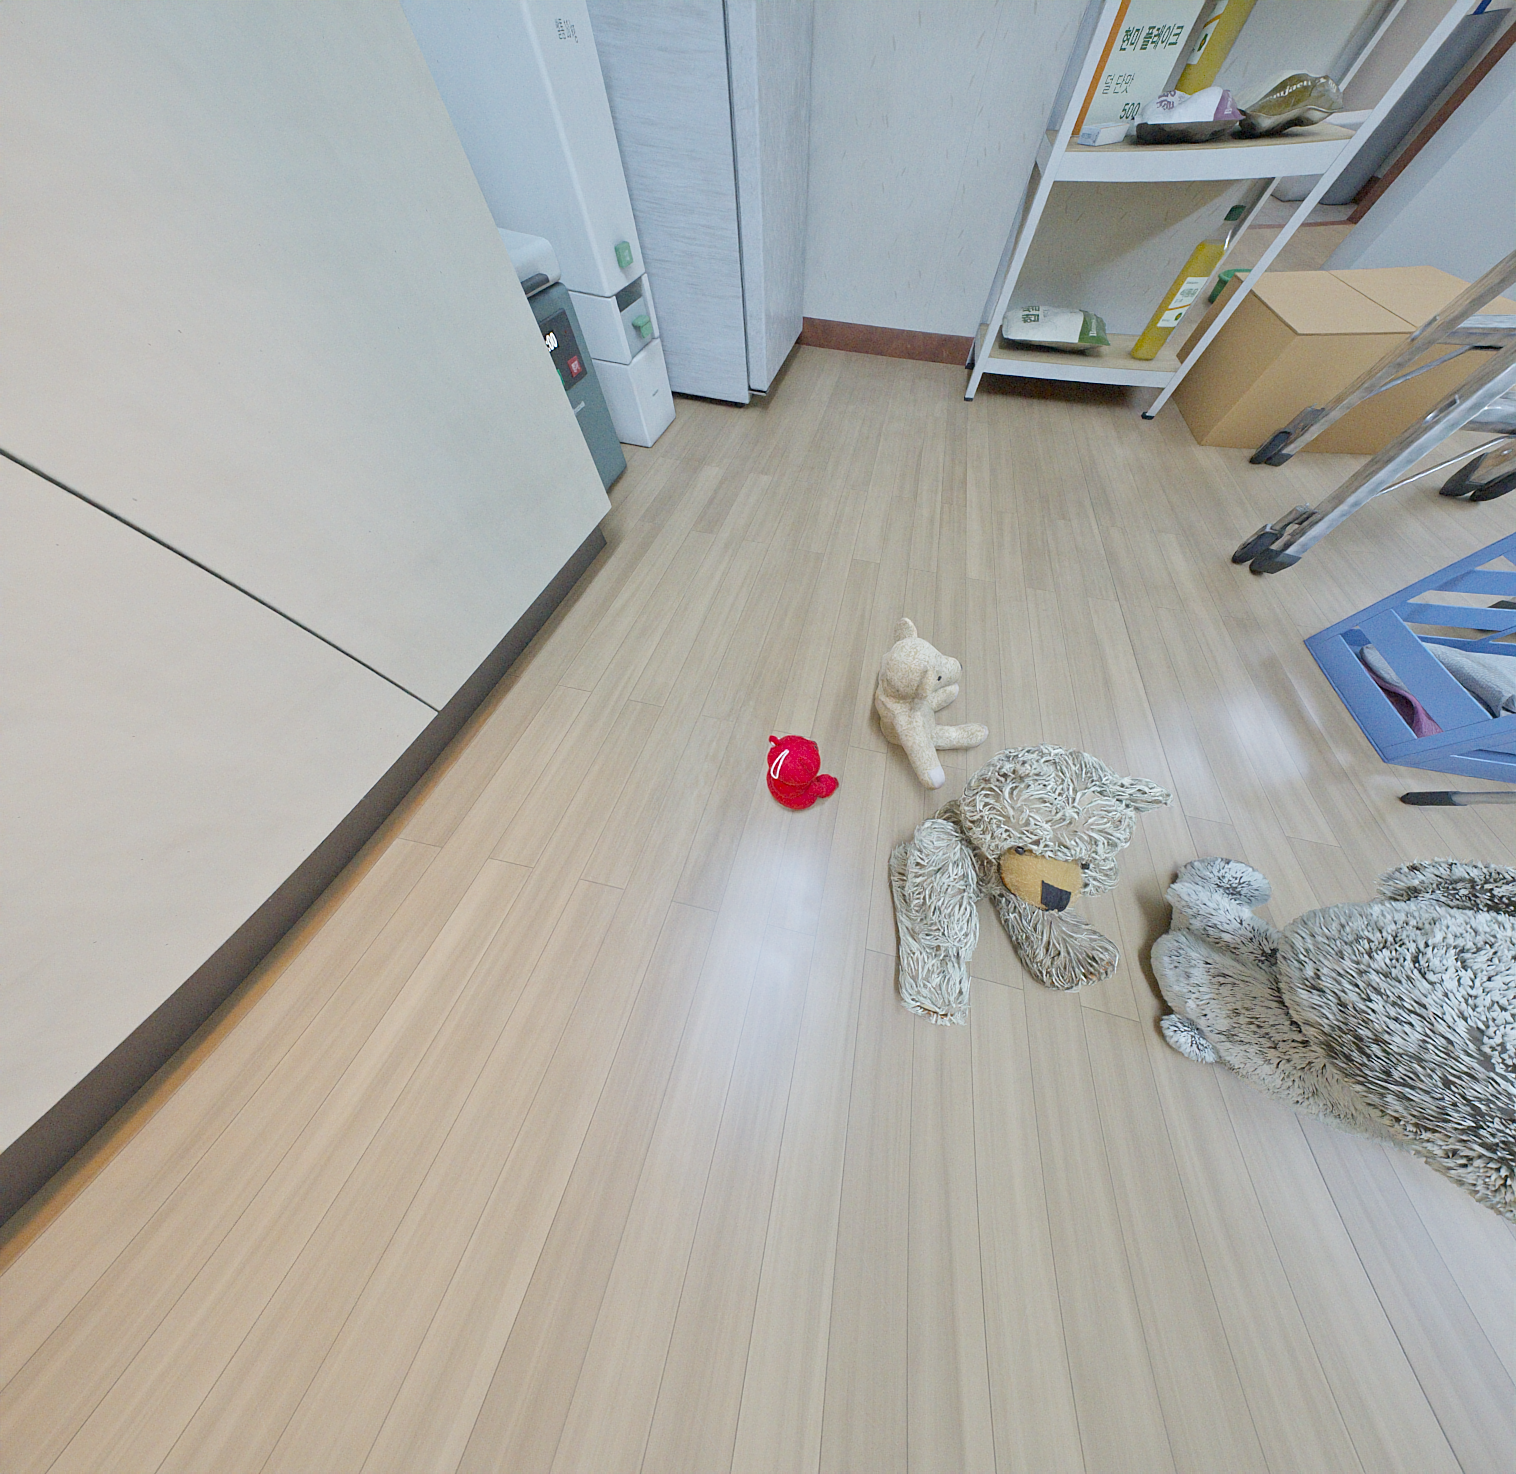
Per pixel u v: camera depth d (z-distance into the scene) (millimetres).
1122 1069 491
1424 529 1097
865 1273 403
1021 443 1318
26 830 332
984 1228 421
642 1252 404
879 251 1444
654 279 1140
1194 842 640
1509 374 744
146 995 403
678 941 537
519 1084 460
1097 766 344
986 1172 440
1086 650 850
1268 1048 422
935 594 925
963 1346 388
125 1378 382
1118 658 841
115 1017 392
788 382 1494
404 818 608
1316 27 1103
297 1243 408
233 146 367
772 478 1155
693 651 804
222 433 370
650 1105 454
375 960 516
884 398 1458
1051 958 483
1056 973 483
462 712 686
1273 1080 426
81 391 319
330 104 413
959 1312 396
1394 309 1186
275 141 385
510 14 712
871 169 1322
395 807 615
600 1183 425
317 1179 427
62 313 312
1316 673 836
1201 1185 448
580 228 866
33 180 305
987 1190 434
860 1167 437
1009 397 1494
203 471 364
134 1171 433
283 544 411
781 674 783
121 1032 397
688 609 866
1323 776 712
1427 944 328
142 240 334
